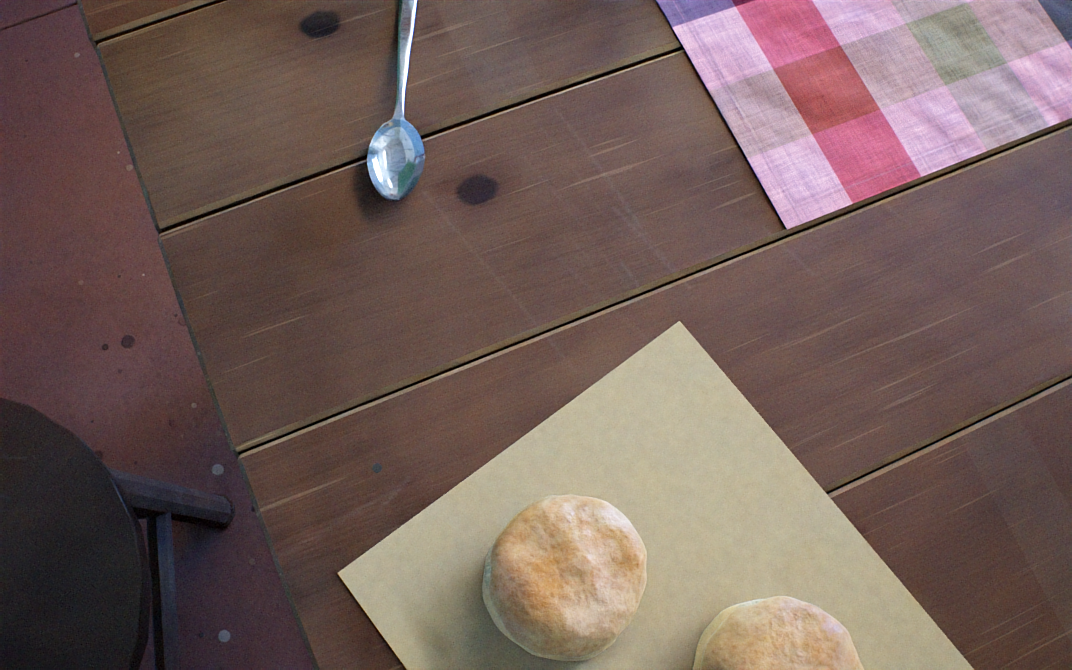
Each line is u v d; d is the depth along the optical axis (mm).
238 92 570
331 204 551
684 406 525
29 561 766
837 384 535
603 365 531
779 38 603
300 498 498
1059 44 616
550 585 446
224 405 511
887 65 602
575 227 555
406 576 488
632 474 511
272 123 564
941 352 545
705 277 551
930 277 559
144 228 1344
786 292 551
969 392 539
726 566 499
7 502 779
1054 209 579
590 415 520
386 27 589
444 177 560
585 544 453
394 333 529
